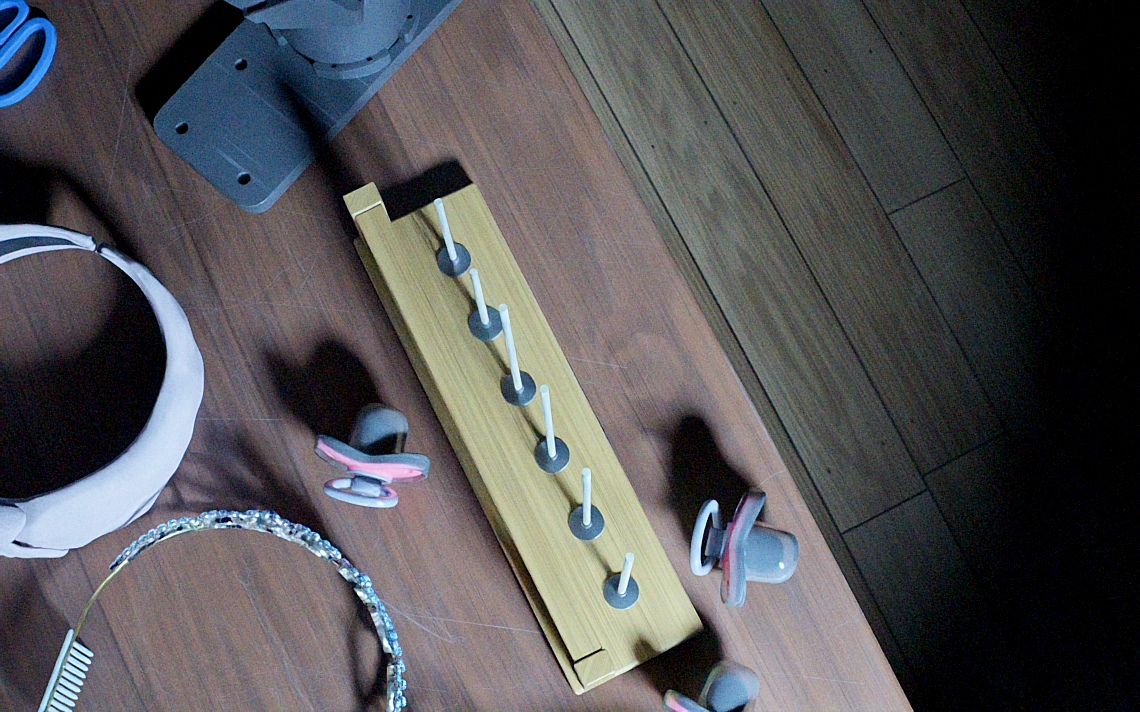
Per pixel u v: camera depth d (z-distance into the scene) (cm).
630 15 168.1
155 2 68.9
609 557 62.7
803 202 163.7
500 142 67.5
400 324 64.6
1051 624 154.8
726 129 165.4
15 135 67.6
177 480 64.4
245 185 65.5
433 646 63.1
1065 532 156.7
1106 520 157.0
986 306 161.5
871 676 62.9
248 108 66.2
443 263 64.9
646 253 66.4
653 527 64.1
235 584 63.6
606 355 65.6
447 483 64.5
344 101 66.3
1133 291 161.9
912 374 160.0
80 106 67.9
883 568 156.0
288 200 66.9
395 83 68.0
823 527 156.8
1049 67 167.1
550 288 66.1
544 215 66.8
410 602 63.5
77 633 61.1
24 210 66.9
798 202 163.7
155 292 61.8
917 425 158.9
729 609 63.4
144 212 66.8
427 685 62.8
